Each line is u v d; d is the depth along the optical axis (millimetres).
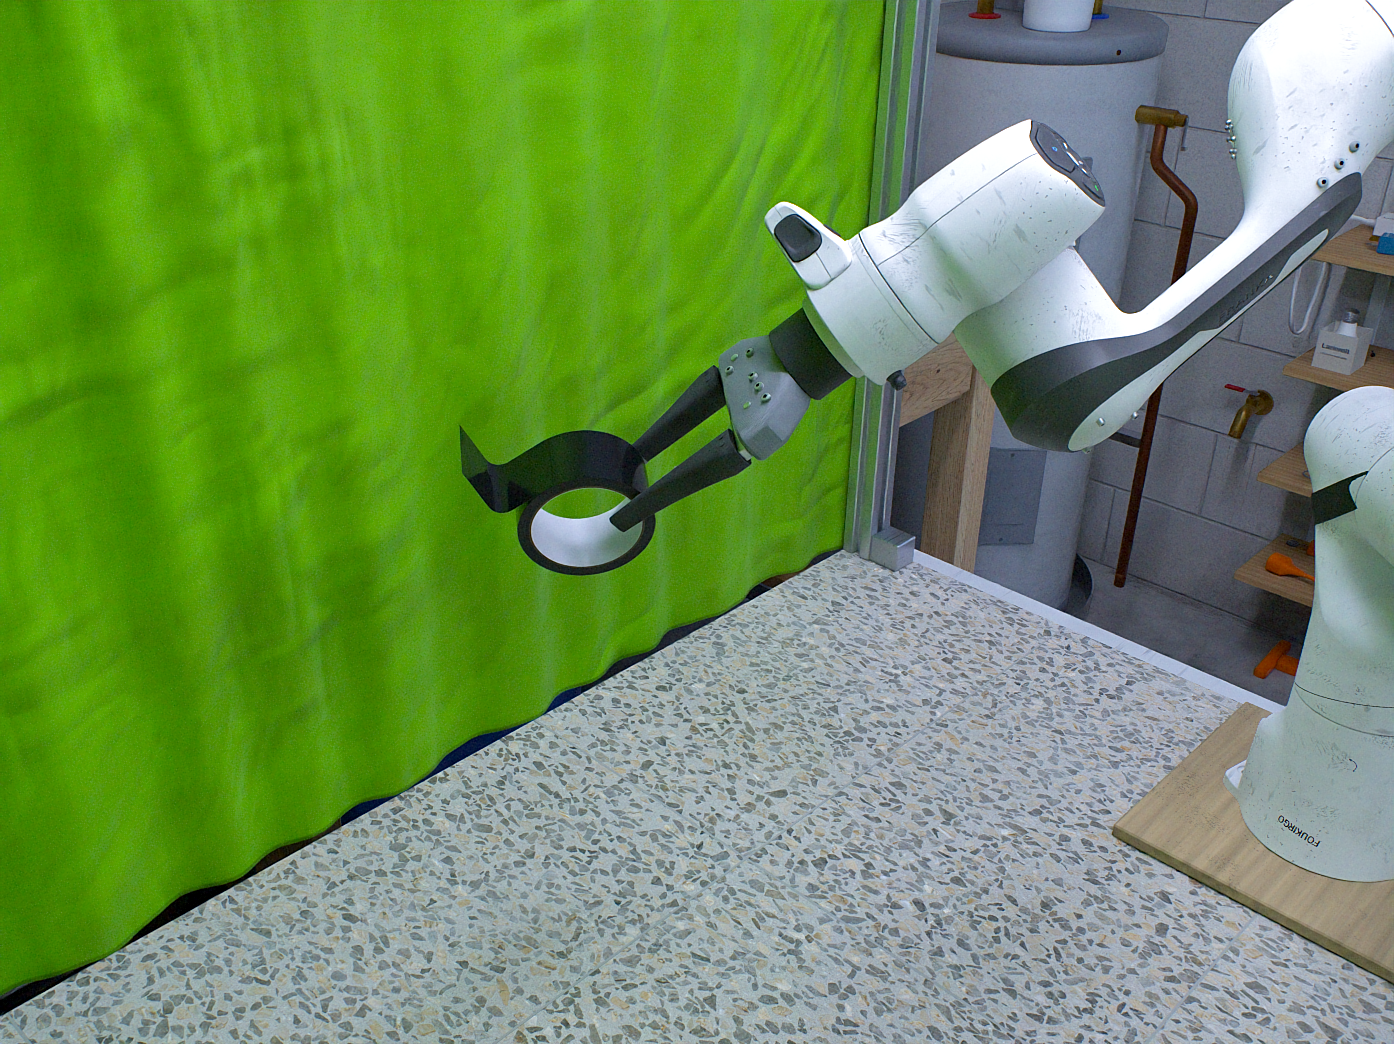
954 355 2257
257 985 1082
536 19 1115
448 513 1230
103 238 910
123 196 912
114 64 884
